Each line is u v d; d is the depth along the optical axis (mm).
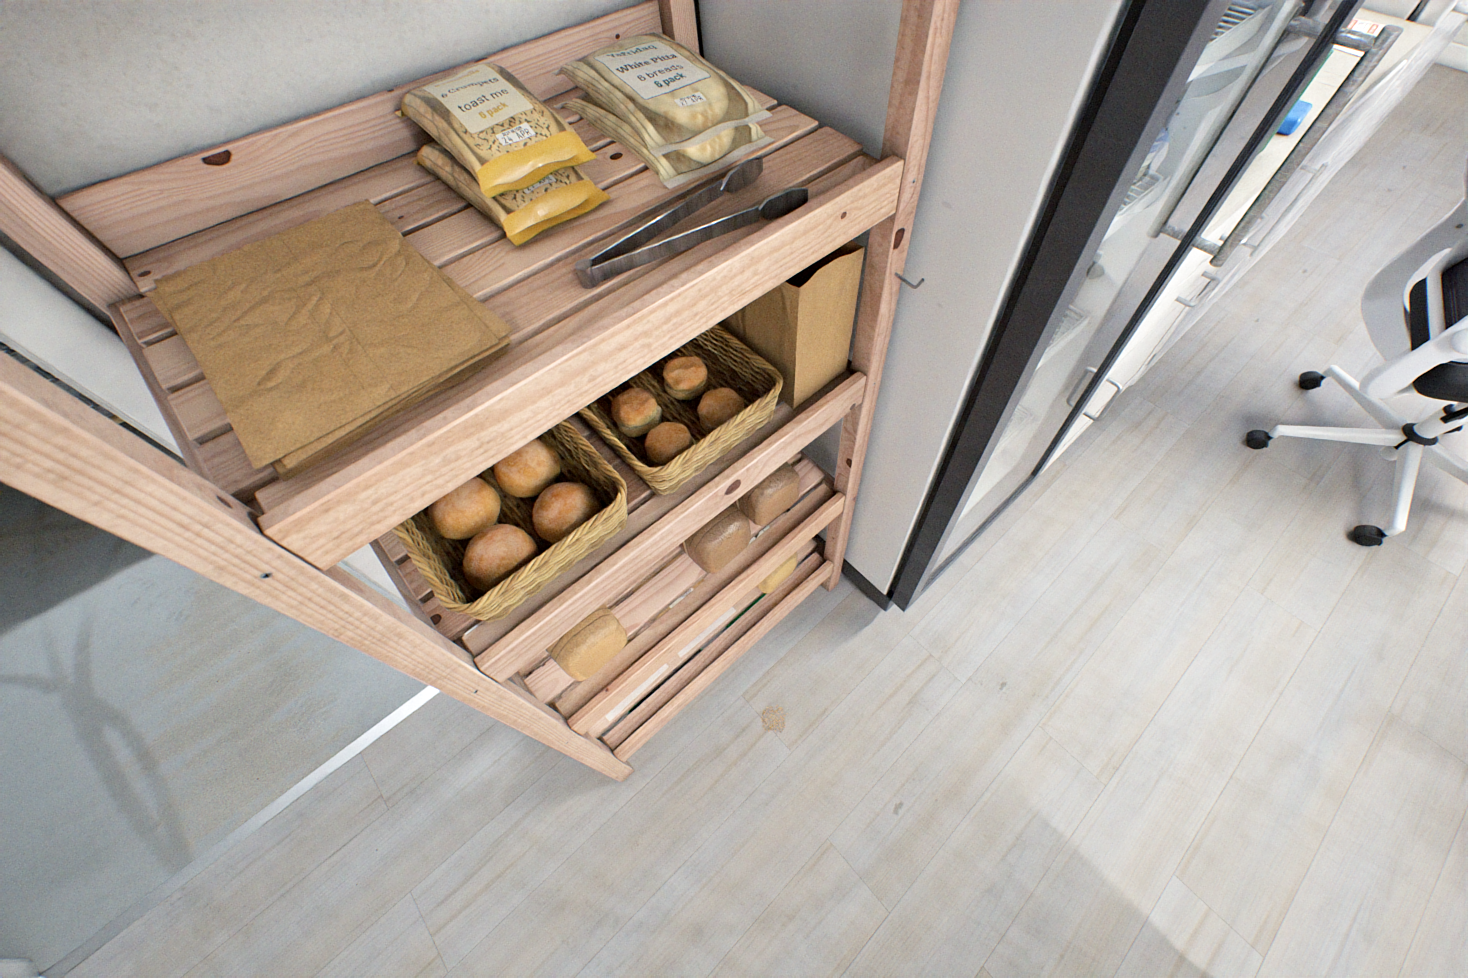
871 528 1360
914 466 1080
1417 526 1748
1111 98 515
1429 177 2686
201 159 580
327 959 1245
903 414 1012
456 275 571
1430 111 2986
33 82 508
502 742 1461
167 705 1526
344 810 1389
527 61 714
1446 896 1279
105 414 1818
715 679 1537
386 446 438
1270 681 1515
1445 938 1241
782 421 899
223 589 1694
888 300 810
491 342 489
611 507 725
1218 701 1490
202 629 1632
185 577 1716
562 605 727
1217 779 1397
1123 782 1395
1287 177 898
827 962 1225
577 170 620
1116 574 1677
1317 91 1330
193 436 469
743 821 1362
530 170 565
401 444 439
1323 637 1575
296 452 433
